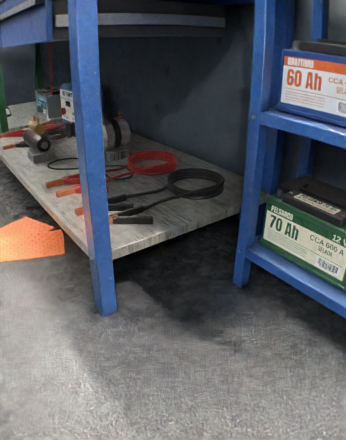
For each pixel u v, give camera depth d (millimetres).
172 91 1572
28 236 1300
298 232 900
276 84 1049
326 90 726
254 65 804
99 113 734
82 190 819
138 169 1344
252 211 958
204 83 1395
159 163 1463
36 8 801
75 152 1609
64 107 1983
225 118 1358
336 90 706
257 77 808
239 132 1320
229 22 1195
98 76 701
